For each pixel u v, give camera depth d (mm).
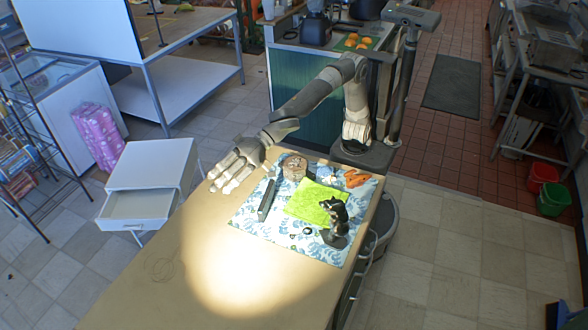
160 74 3554
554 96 3151
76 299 1836
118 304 895
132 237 2196
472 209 2274
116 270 1999
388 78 1396
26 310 1757
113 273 1982
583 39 2188
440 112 3204
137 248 2127
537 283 1803
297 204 1156
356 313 1768
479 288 1823
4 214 2364
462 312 1724
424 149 2786
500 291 1794
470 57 4196
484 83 3651
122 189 1724
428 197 2379
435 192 2413
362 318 1744
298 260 1000
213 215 1143
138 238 2056
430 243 2084
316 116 2553
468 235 2110
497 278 1859
